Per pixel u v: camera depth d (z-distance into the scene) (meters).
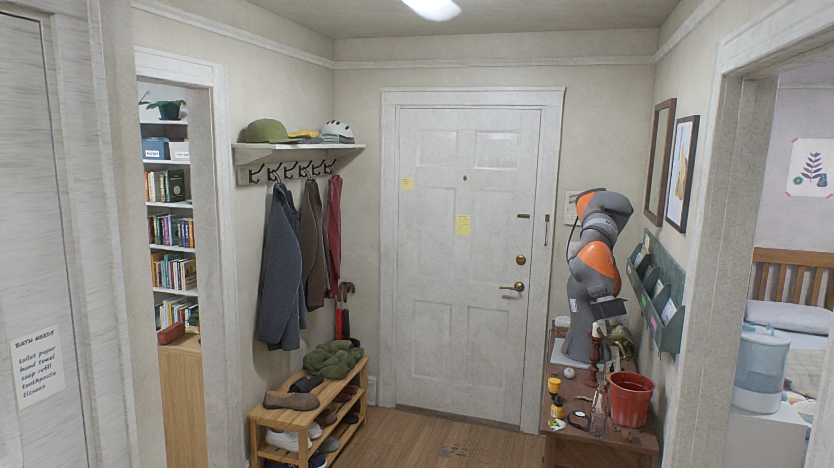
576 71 2.786
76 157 0.861
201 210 2.241
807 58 1.017
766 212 3.815
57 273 0.861
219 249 2.255
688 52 1.915
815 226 3.739
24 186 0.797
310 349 3.183
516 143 2.957
